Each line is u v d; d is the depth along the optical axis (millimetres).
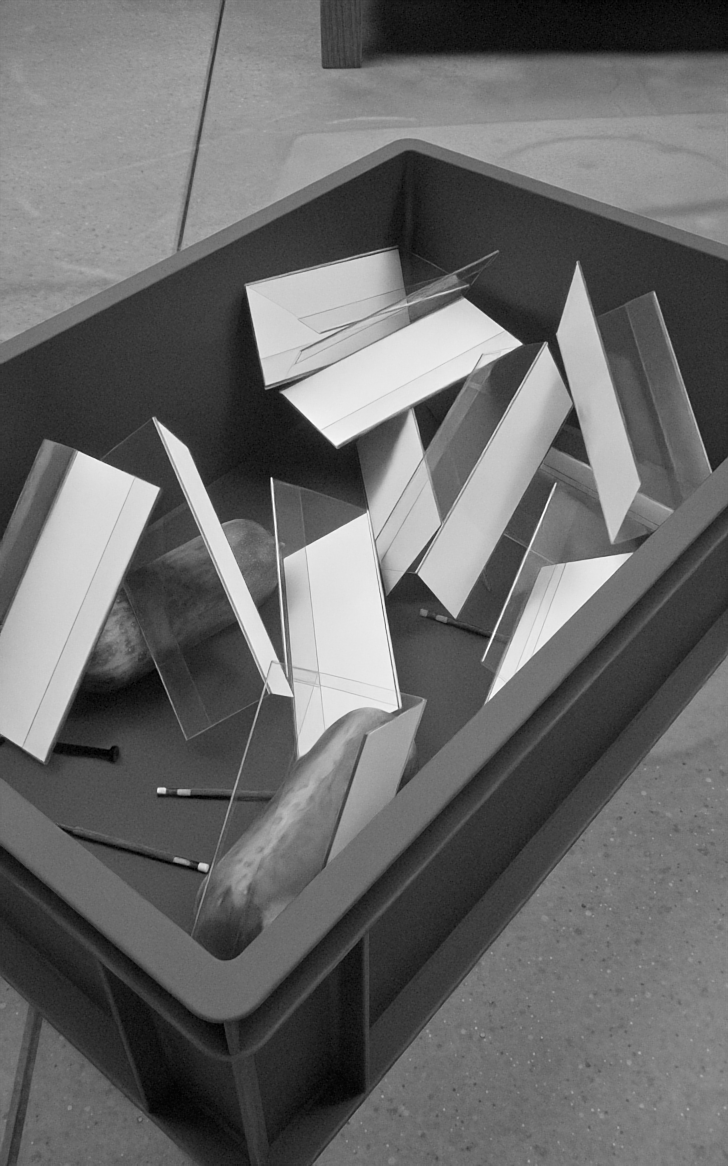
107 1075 481
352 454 782
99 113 1205
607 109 1219
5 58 1314
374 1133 471
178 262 655
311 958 378
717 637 662
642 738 609
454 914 516
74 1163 462
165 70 1291
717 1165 463
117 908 363
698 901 548
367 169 742
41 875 371
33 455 624
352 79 1275
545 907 546
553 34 1379
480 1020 506
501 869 545
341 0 1247
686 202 1067
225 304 691
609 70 1298
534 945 532
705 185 1092
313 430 801
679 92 1253
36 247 999
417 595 685
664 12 1437
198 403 711
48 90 1248
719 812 585
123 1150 466
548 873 552
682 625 606
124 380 653
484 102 1231
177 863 550
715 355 699
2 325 909
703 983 519
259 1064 406
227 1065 409
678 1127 474
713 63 1316
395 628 666
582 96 1244
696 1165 463
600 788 586
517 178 734
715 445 733
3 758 598
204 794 578
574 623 453
